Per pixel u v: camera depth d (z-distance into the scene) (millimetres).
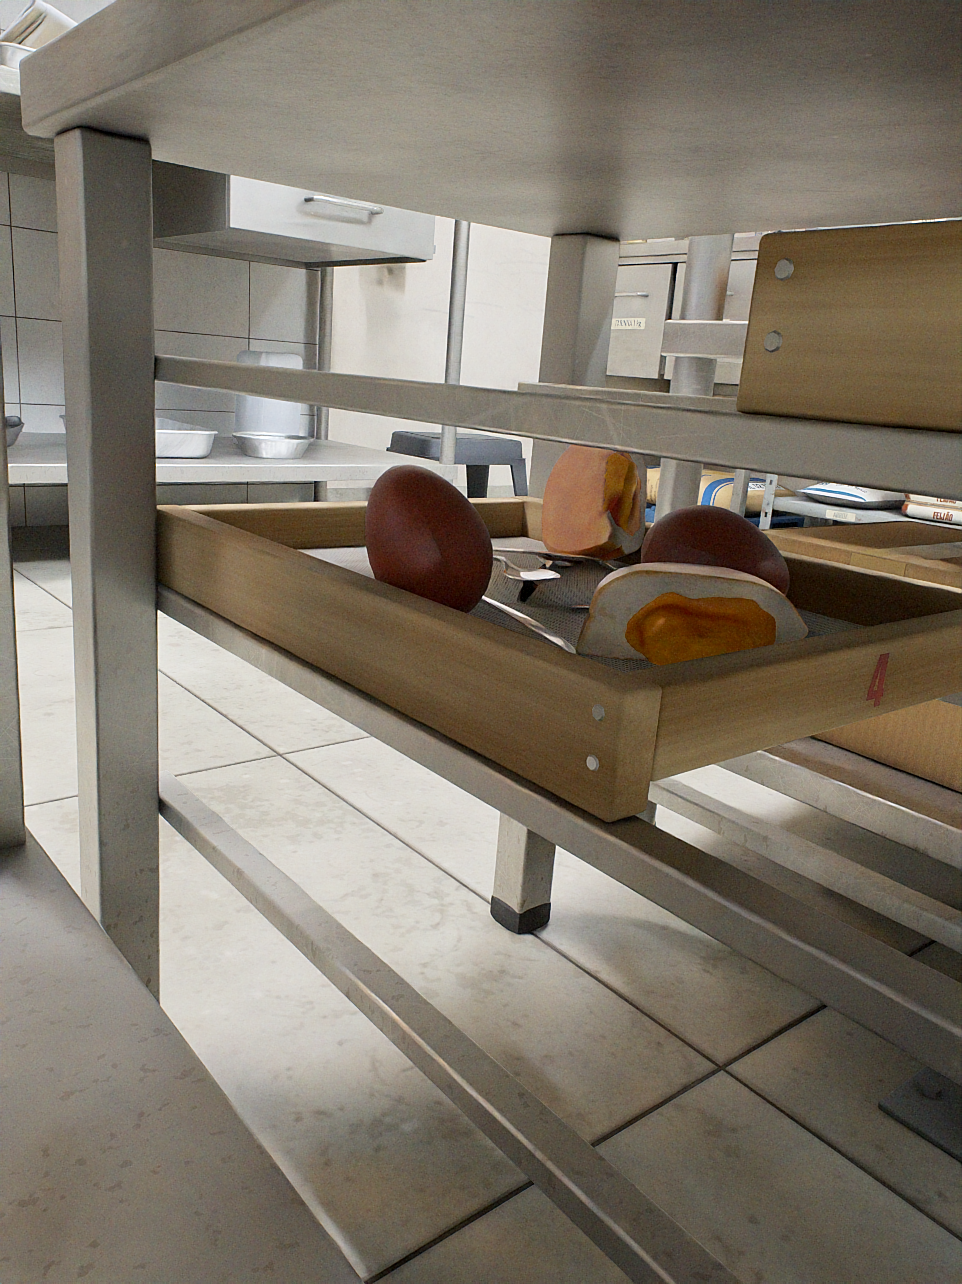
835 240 234
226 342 2699
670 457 273
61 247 524
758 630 434
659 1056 715
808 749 860
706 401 615
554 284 734
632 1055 714
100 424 529
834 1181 615
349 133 456
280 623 472
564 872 967
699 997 787
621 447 286
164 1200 311
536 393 316
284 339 2802
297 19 309
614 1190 339
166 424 2374
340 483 3042
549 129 420
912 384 223
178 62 372
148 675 582
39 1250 291
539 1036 726
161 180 2158
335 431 2986
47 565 2091
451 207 643
